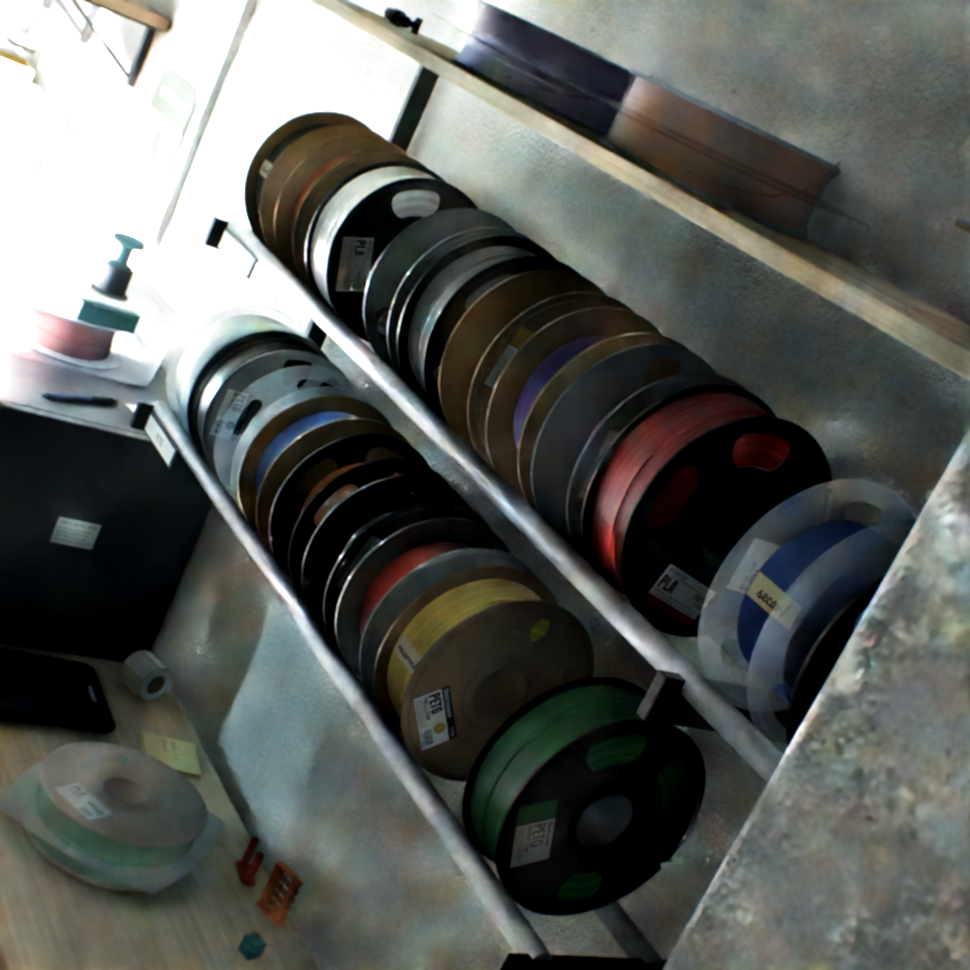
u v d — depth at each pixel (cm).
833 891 46.6
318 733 195.0
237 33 260.1
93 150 306.0
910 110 136.7
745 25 157.0
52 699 203.7
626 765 128.3
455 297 148.3
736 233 114.5
